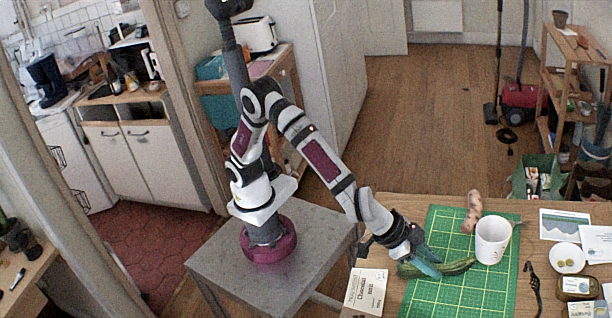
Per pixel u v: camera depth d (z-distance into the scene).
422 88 3.243
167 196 2.469
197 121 2.033
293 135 0.737
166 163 2.275
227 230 1.295
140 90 2.107
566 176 1.700
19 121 1.067
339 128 2.532
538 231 0.829
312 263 1.121
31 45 2.509
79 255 1.326
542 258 0.765
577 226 0.801
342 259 1.981
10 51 2.957
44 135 2.254
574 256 0.730
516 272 0.756
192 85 1.958
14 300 1.074
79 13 2.440
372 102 3.195
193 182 2.308
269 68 1.906
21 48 2.562
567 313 0.605
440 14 3.715
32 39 2.461
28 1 2.531
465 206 0.955
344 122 2.639
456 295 0.754
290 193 1.142
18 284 1.138
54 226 1.218
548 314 0.651
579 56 1.611
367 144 2.742
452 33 3.870
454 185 2.243
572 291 0.648
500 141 2.476
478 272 0.786
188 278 2.048
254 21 2.017
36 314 1.164
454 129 2.691
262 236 1.130
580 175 1.516
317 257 1.136
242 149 0.933
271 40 2.038
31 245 1.283
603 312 0.568
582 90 1.925
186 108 1.975
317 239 1.193
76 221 1.319
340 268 1.937
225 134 2.309
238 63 0.976
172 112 2.095
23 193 1.136
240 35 2.019
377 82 3.466
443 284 0.785
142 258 2.225
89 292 1.495
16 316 1.075
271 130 1.986
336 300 1.628
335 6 2.359
